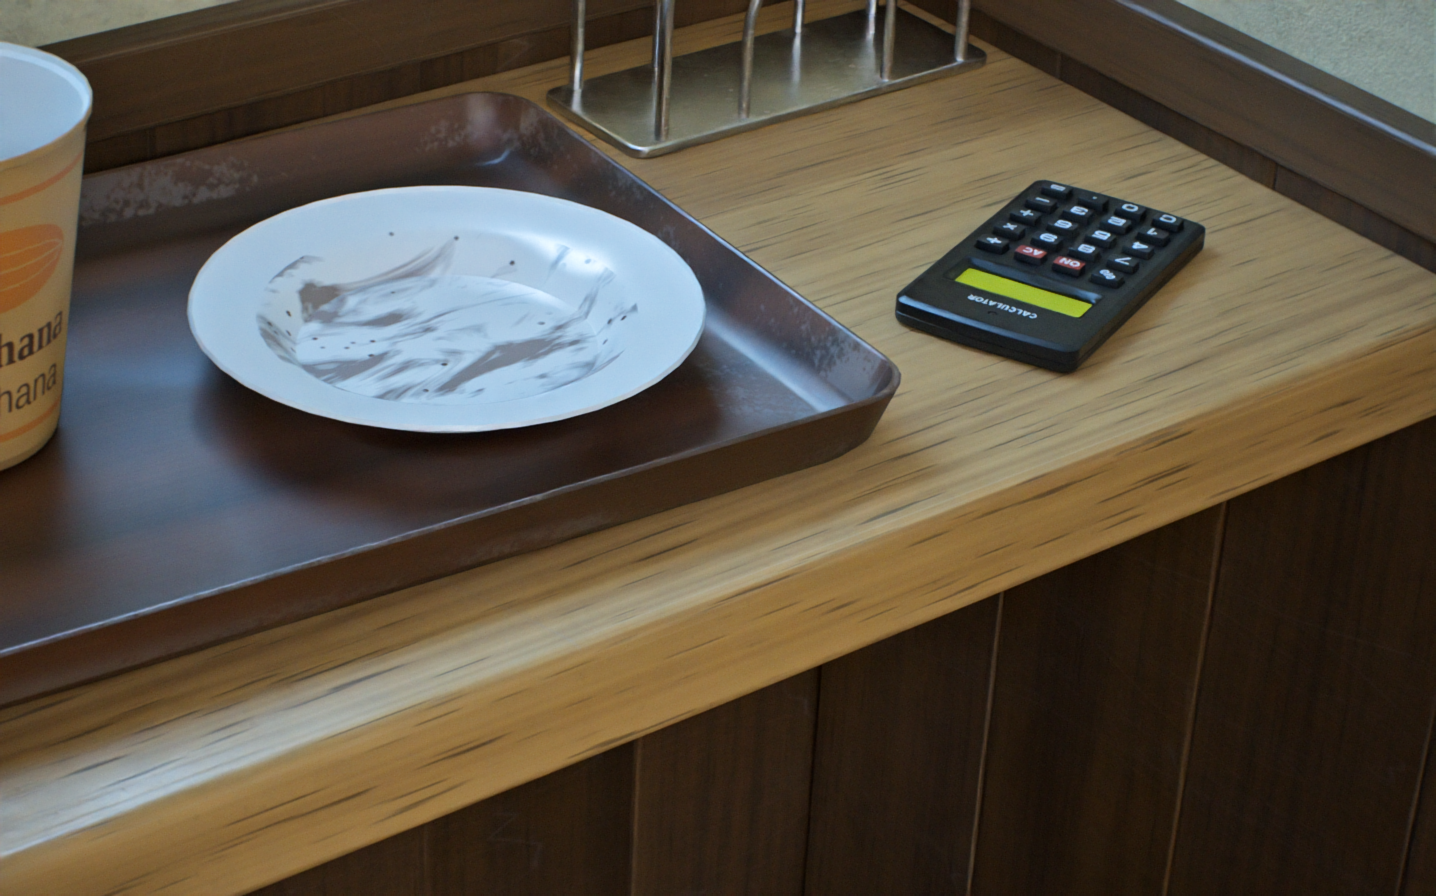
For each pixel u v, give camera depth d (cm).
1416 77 93.1
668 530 78.0
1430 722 98.4
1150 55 99.8
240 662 71.9
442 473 79.3
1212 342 88.2
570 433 81.4
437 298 86.3
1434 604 96.8
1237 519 103.2
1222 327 89.1
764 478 79.7
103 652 69.7
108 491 77.8
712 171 96.5
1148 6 99.7
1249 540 103.0
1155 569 107.3
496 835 118.8
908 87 103.0
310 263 85.9
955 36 104.0
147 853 67.2
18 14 92.0
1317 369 87.4
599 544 77.2
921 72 103.1
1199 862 109.6
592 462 80.2
